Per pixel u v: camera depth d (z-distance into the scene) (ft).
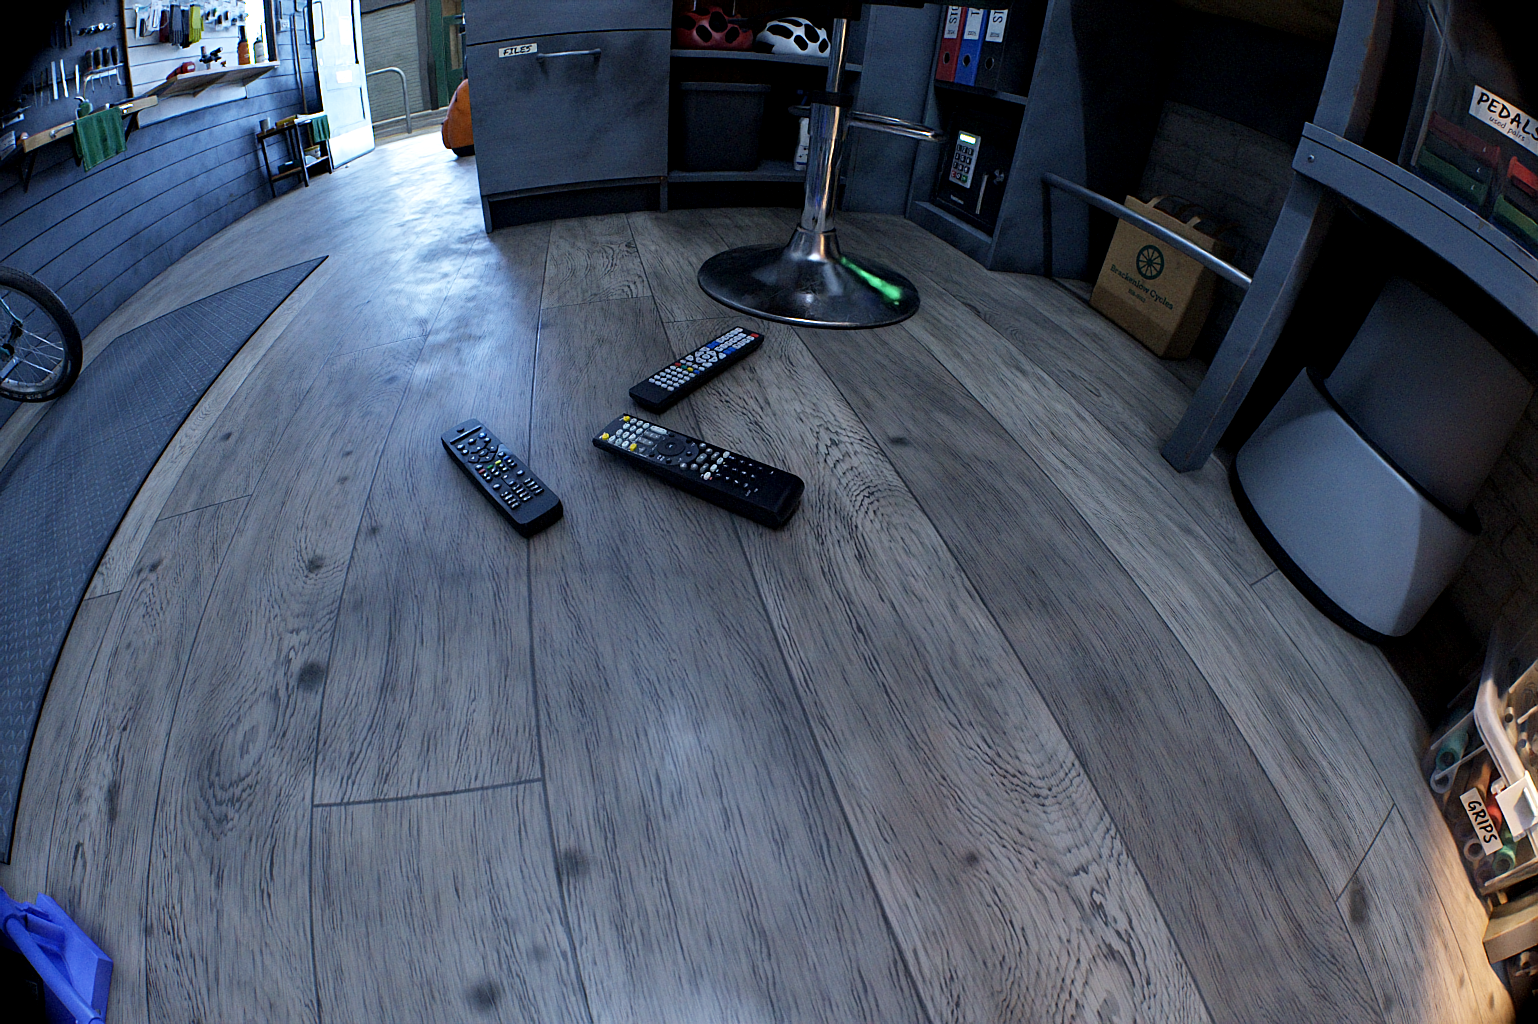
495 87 2.833
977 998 0.802
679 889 0.940
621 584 1.457
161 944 0.495
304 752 0.971
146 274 3.856
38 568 0.998
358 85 8.721
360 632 1.233
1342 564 1.475
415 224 4.005
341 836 0.864
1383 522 1.296
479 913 0.833
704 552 1.565
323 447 1.743
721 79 4.504
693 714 1.219
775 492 1.636
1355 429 1.378
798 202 4.453
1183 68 2.536
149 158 3.239
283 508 1.499
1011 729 1.247
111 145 2.060
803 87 4.622
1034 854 1.022
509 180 3.388
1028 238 3.636
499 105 2.943
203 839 0.728
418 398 2.000
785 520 1.684
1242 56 2.049
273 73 5.734
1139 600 1.577
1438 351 1.006
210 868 0.689
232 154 5.292
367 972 0.679
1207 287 2.730
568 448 1.836
